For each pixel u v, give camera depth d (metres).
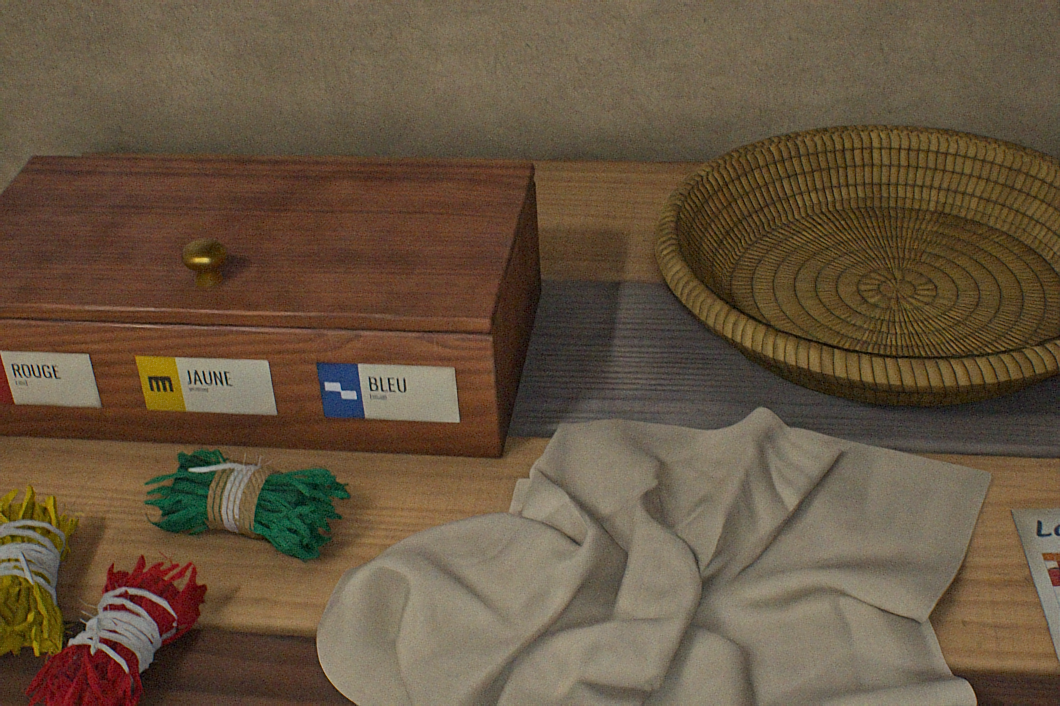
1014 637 0.703
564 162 1.085
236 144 1.139
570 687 0.665
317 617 0.737
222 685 0.705
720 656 0.684
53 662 0.687
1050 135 1.051
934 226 0.977
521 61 1.073
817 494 0.787
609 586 0.729
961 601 0.723
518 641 0.677
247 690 0.701
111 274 0.830
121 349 0.818
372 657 0.707
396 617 0.727
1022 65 1.027
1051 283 0.918
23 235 0.869
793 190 0.995
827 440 0.822
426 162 0.913
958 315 0.896
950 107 1.050
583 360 0.894
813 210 0.998
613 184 1.057
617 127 1.091
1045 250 0.945
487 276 0.809
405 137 1.117
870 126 1.004
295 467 0.829
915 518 0.769
